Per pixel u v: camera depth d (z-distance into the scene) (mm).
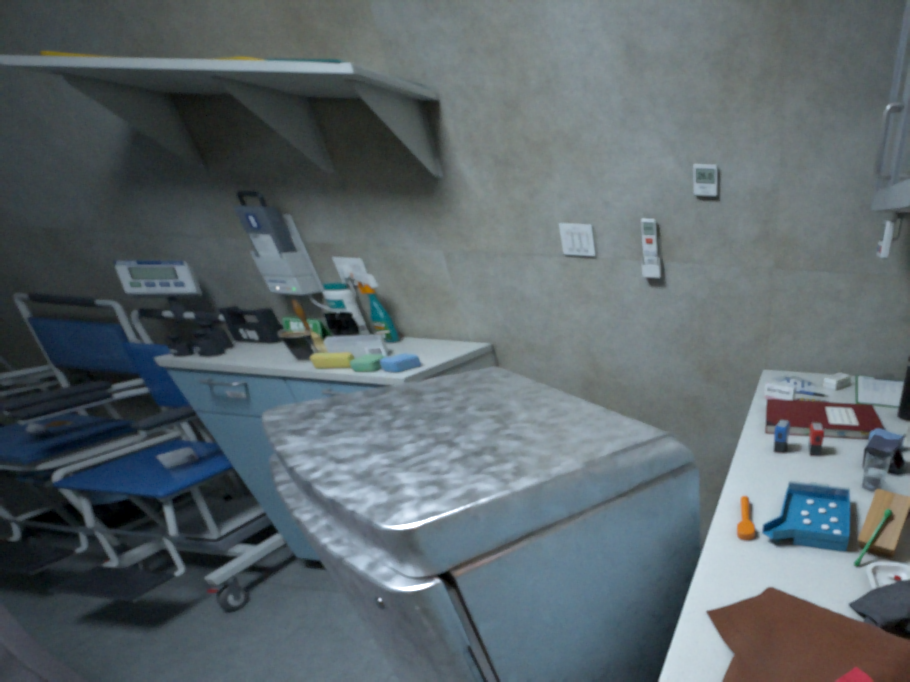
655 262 1567
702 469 2048
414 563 687
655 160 1424
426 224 1609
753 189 1436
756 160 1393
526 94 1370
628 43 1279
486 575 759
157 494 1607
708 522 2215
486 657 848
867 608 625
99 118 1544
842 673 542
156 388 1835
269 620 1819
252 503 2072
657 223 1521
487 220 1578
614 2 1236
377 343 1569
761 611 634
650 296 1655
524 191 1515
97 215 1730
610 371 1837
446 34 1315
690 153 1403
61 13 1395
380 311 1706
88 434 1834
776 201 1446
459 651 781
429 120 1436
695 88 1316
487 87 1372
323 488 730
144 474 1695
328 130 1484
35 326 1899
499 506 741
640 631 1155
